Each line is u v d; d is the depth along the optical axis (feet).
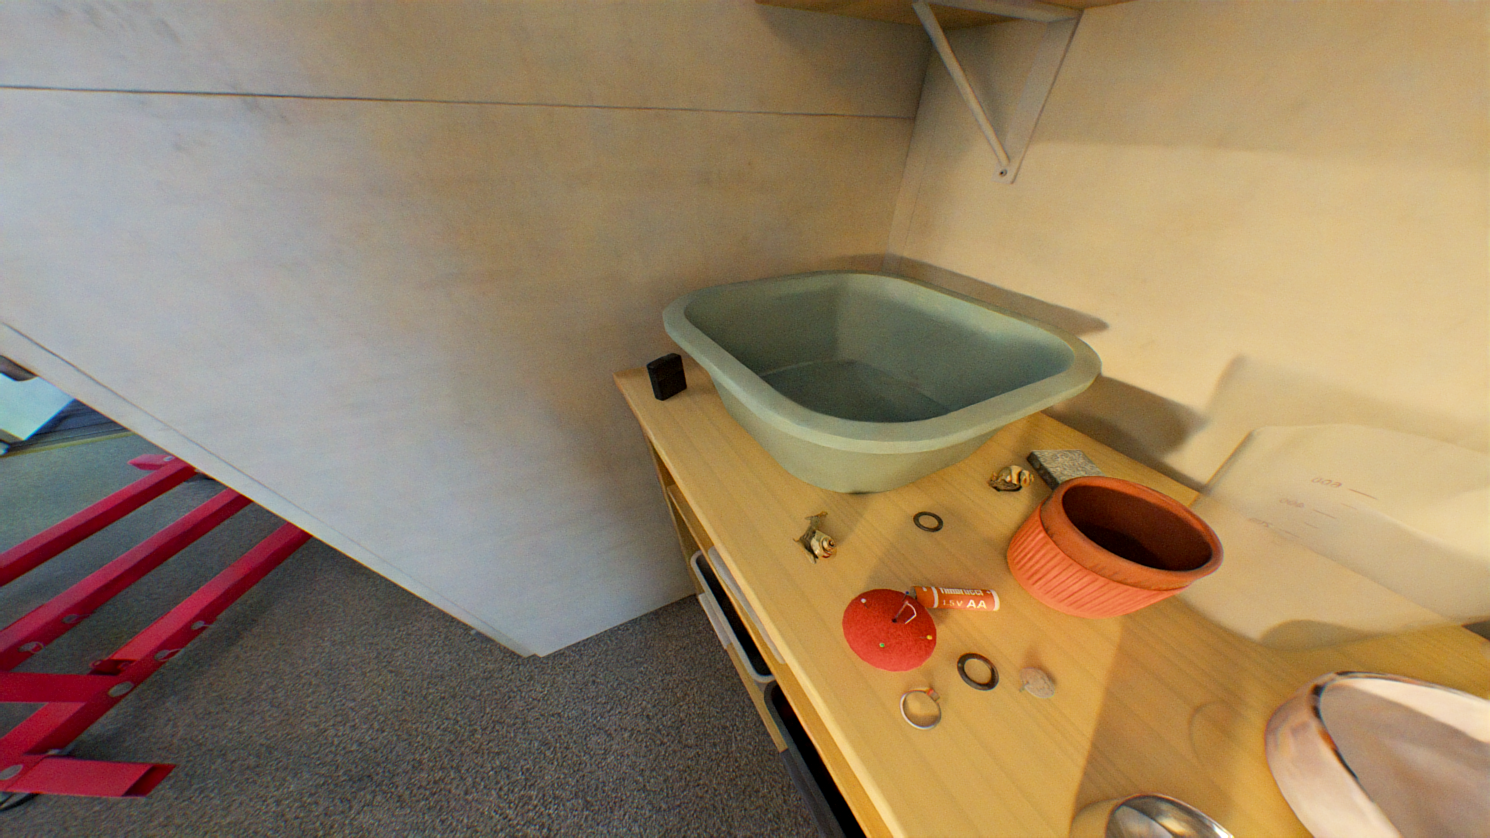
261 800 2.488
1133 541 0.881
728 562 0.987
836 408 1.462
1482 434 0.814
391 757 2.666
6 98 0.755
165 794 2.500
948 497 1.141
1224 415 1.133
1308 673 0.789
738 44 1.168
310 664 3.100
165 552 3.500
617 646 3.254
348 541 1.724
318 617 3.387
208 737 2.729
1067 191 1.238
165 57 0.796
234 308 1.080
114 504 3.820
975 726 0.708
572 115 1.115
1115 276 1.219
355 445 1.458
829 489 1.134
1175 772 0.663
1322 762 0.562
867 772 0.655
